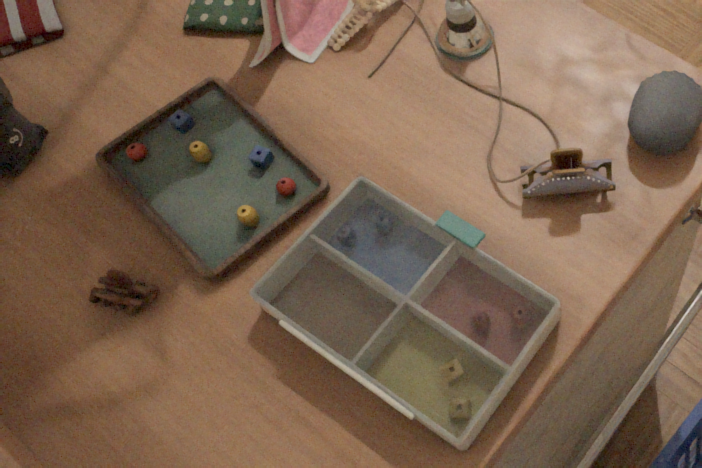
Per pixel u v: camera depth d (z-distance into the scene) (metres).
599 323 0.695
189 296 0.674
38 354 0.644
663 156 0.761
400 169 0.745
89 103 0.773
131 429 0.616
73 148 0.746
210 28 0.815
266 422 0.622
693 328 1.586
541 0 0.860
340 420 0.624
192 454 0.608
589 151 0.762
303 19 0.823
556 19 0.847
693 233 0.982
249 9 0.822
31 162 0.736
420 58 0.814
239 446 0.612
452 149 0.758
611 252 0.707
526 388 0.642
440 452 0.614
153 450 0.609
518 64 0.814
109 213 0.712
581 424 1.082
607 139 0.770
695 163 0.758
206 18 0.814
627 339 1.003
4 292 0.670
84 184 0.726
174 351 0.649
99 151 0.726
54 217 0.708
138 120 0.764
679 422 1.489
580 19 0.848
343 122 0.770
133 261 0.689
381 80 0.798
